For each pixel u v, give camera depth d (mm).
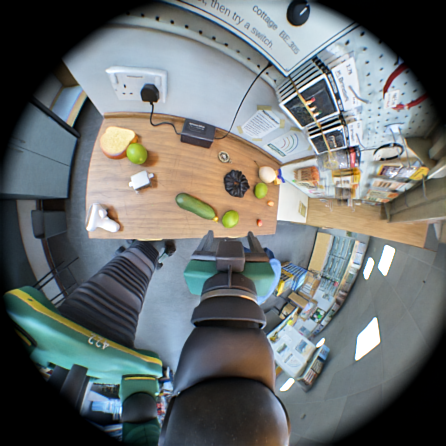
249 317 52
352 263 2092
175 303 1119
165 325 1060
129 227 222
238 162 366
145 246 541
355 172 200
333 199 757
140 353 111
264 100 144
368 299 725
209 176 323
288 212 812
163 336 1047
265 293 109
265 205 480
